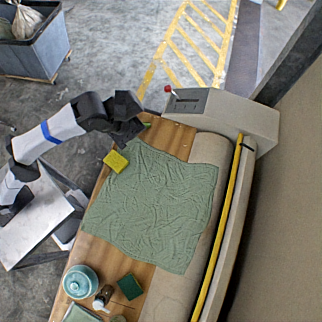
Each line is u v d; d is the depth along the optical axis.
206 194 0.751
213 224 0.745
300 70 0.844
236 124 0.791
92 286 0.646
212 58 2.242
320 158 0.595
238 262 0.933
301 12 2.908
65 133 0.461
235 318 0.730
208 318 0.573
